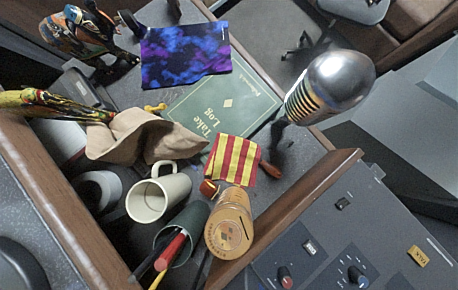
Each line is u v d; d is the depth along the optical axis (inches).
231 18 44.90
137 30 11.39
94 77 11.56
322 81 4.17
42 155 6.20
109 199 9.81
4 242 4.87
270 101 10.78
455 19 24.58
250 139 11.25
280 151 11.15
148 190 8.63
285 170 10.99
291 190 10.07
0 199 5.21
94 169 10.96
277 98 10.81
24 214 5.15
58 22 7.96
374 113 19.89
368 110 20.03
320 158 11.09
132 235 10.45
